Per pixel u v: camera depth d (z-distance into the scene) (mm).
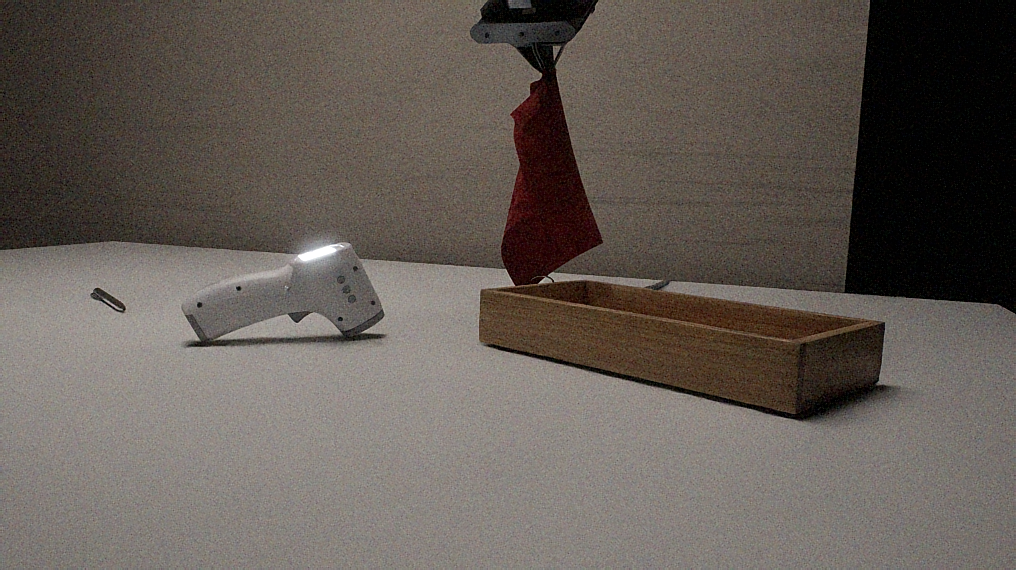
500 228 1473
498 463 447
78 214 1774
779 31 1291
